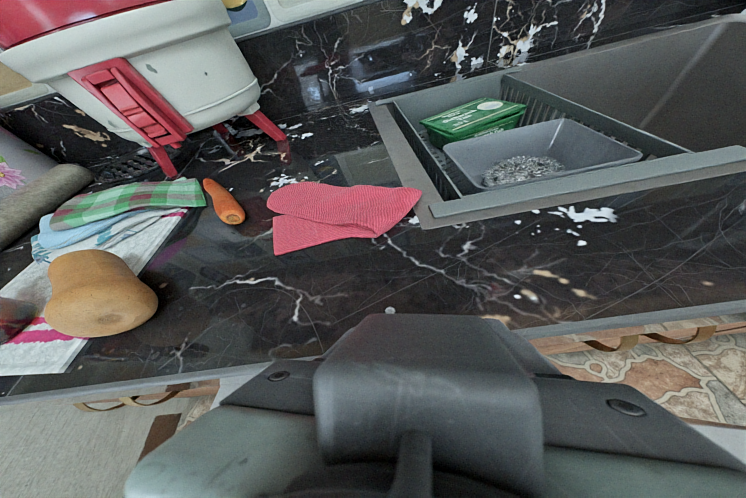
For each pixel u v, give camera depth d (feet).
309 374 0.183
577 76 1.409
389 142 1.096
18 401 0.601
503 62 1.515
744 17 1.216
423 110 1.477
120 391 0.592
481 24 1.431
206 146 1.604
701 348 2.235
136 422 2.370
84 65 0.818
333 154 1.141
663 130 1.640
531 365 0.219
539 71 1.366
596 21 1.473
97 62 0.817
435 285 0.571
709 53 1.334
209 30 0.930
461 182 1.152
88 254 0.725
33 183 1.350
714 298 0.438
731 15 1.266
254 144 1.446
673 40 1.296
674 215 0.566
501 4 1.362
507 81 1.325
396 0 1.307
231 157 1.381
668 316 0.436
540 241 0.593
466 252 0.616
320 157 1.148
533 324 0.471
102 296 0.559
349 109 1.516
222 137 1.663
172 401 2.739
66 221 0.884
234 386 0.854
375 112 1.378
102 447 2.092
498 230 0.642
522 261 0.566
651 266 0.499
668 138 1.625
